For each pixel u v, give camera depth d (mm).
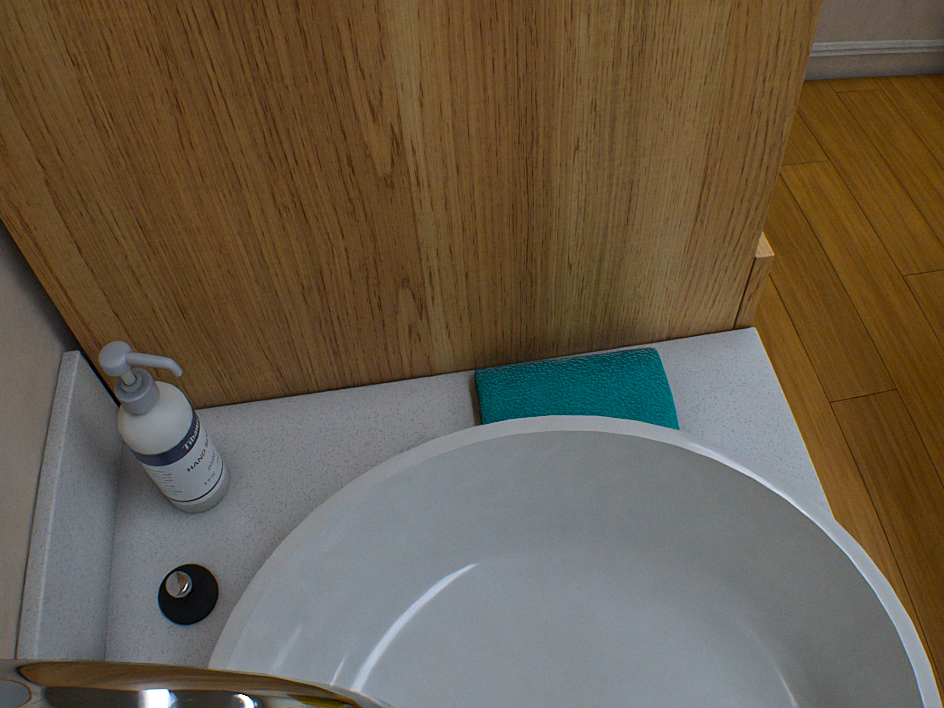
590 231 574
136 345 601
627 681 492
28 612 460
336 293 588
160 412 528
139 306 568
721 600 508
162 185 486
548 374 649
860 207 2039
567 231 571
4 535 464
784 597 473
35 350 550
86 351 598
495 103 477
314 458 637
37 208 482
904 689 377
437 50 442
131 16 394
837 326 1798
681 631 507
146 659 538
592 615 520
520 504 528
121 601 566
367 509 472
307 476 627
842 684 433
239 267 553
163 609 556
